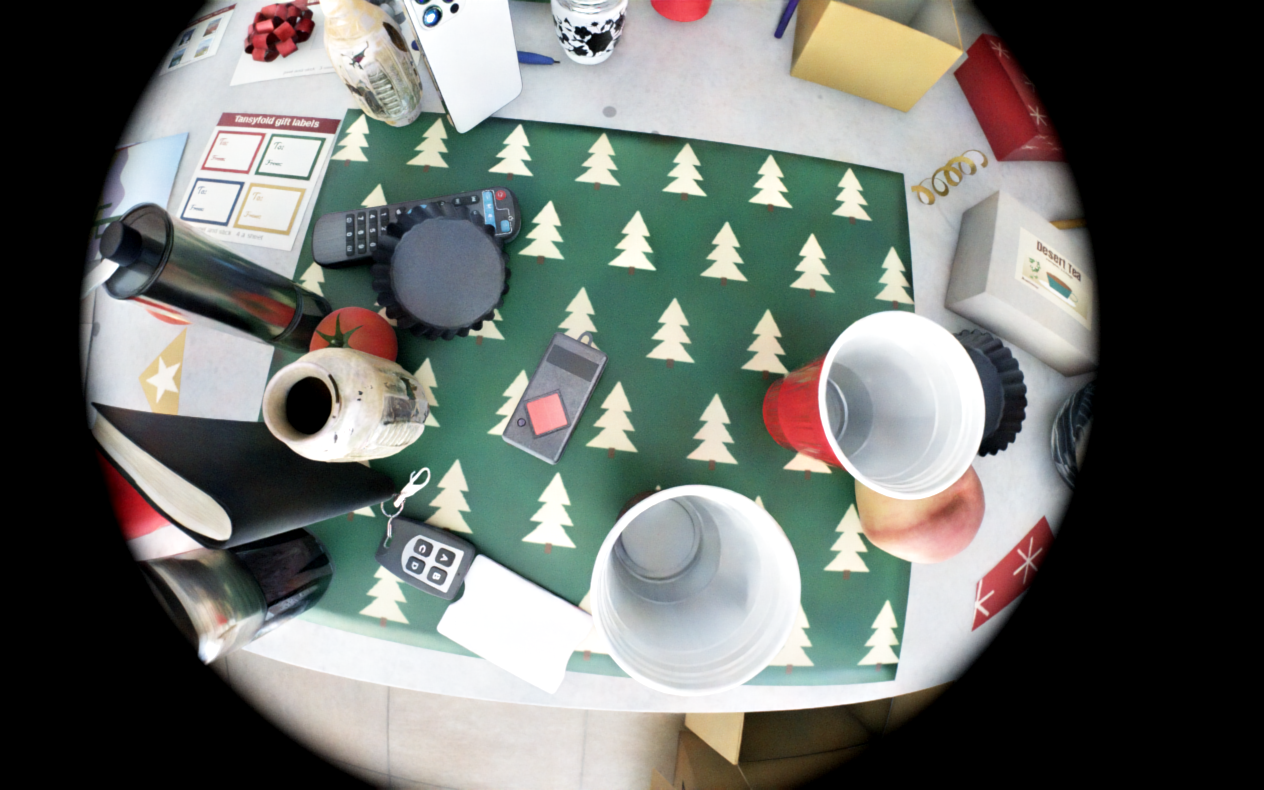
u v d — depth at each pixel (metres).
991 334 0.333
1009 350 0.311
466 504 0.302
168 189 0.352
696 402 0.319
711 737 0.713
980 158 0.371
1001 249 0.302
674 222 0.350
